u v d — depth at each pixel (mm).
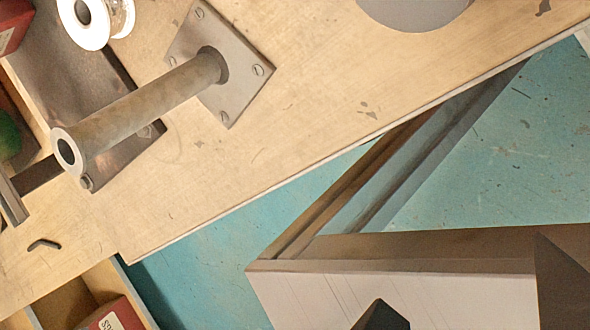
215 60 436
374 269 360
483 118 1160
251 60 415
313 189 1564
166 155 542
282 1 385
